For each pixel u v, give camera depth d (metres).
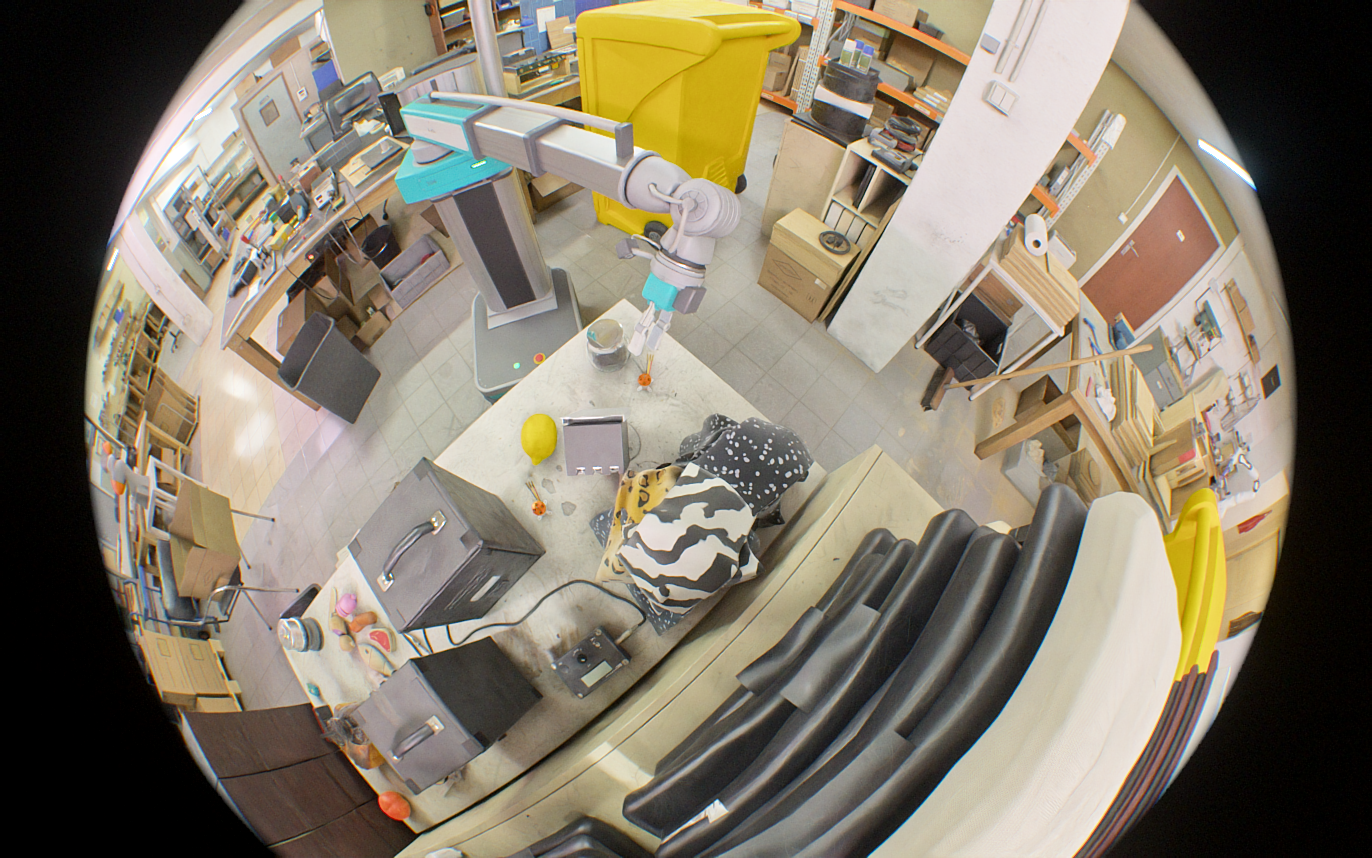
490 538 0.435
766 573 0.577
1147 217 1.107
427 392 1.617
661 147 1.435
